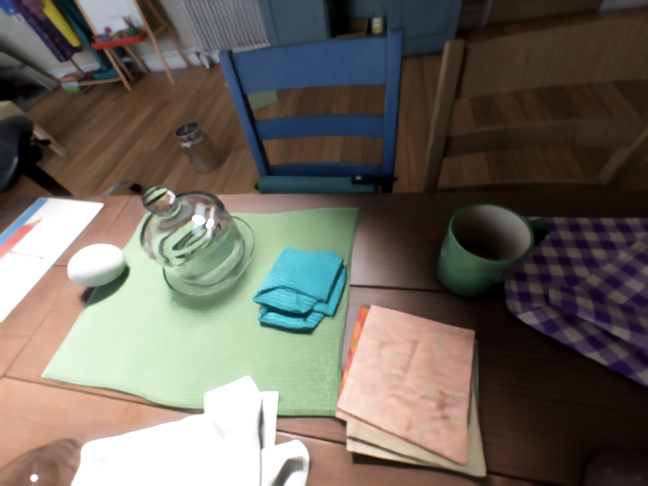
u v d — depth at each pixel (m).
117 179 1.981
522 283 0.334
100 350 0.379
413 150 1.613
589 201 0.383
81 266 0.396
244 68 0.564
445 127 0.488
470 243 0.357
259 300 0.355
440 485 0.246
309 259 0.388
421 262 0.374
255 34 2.549
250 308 0.377
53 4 2.417
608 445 0.242
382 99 1.980
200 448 0.278
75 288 0.456
